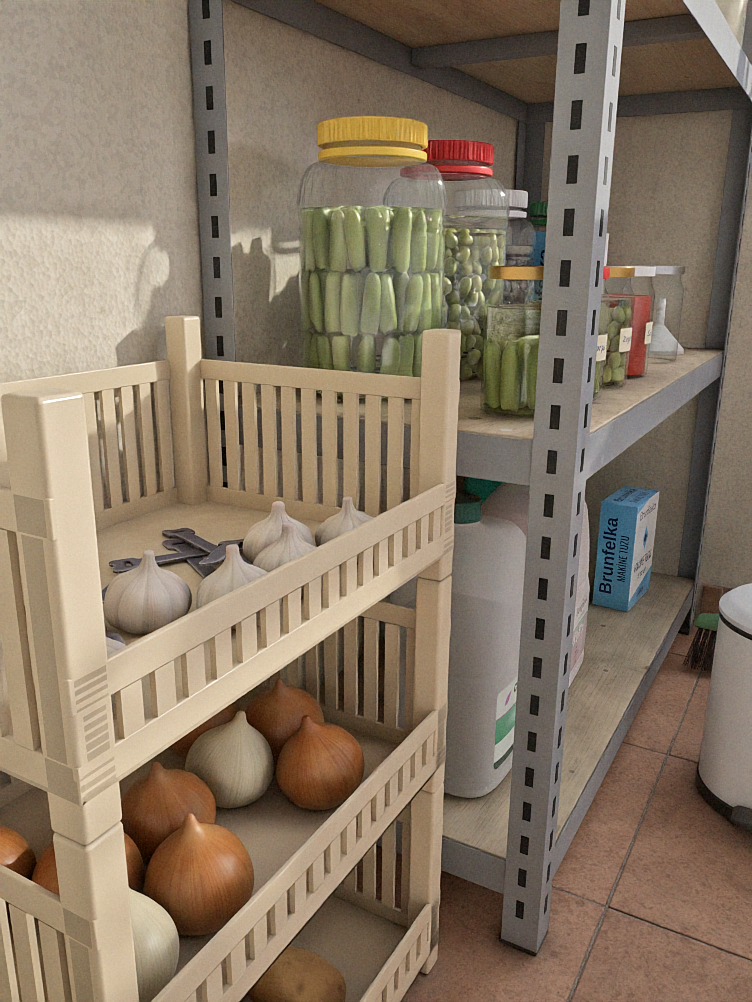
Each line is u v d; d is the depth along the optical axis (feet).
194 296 2.717
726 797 3.400
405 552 2.052
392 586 2.002
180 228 2.617
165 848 1.827
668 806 3.481
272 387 2.462
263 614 1.553
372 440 2.336
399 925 2.733
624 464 5.279
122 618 1.698
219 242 2.646
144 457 2.518
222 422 2.819
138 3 2.344
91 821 1.231
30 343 2.200
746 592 3.399
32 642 1.169
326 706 2.662
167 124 2.505
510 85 4.392
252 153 2.863
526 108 4.885
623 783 3.633
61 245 2.239
